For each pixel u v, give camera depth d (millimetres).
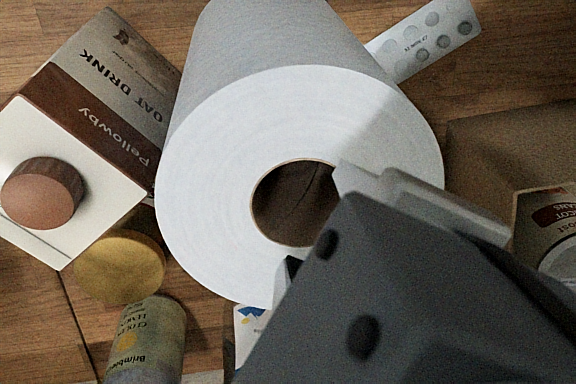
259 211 243
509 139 421
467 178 440
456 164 461
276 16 268
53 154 242
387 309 71
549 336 79
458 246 101
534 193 460
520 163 387
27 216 237
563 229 414
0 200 232
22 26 395
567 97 470
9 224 257
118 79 314
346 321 80
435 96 456
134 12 397
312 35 236
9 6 387
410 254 82
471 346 65
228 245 232
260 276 243
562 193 456
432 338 63
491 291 85
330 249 94
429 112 464
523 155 396
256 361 108
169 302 522
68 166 243
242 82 195
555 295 99
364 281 80
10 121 233
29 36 399
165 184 213
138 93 323
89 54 305
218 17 315
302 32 239
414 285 71
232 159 211
